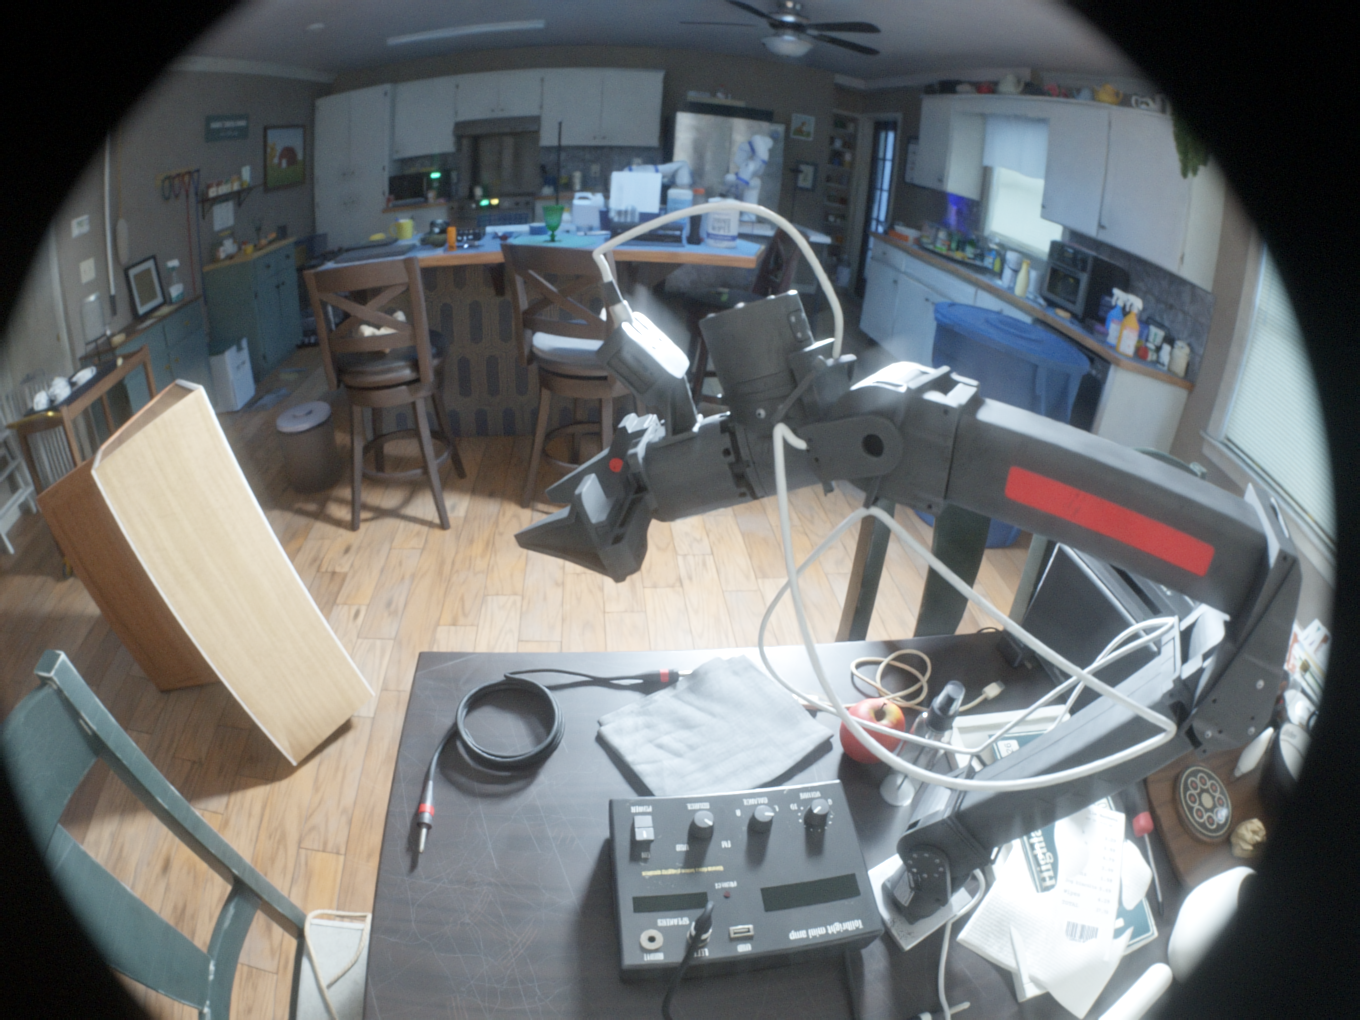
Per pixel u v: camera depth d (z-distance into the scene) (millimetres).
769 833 480
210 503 1025
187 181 2444
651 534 2268
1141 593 621
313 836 1196
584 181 4984
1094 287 2187
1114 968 346
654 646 1816
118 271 2043
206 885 1004
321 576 1961
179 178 2295
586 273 1677
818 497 2553
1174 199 1517
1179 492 208
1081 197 2147
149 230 2222
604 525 352
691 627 1889
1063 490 248
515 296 1866
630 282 2374
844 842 471
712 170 4391
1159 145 1471
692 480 371
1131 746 260
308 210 4363
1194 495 206
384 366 1825
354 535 2163
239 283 3040
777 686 681
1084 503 243
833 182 5560
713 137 4214
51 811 297
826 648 739
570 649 1786
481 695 647
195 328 2603
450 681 663
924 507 301
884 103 4501
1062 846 473
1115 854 450
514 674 661
